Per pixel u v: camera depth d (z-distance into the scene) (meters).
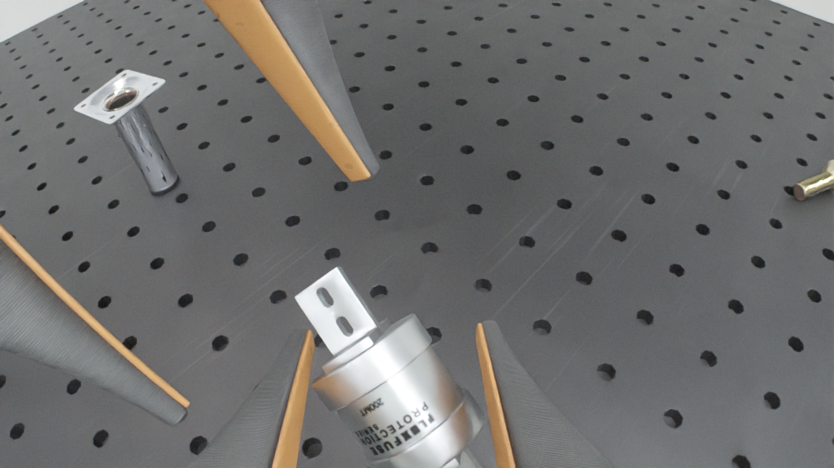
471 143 0.450
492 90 0.503
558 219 0.385
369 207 0.405
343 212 0.403
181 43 0.630
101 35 0.685
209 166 0.453
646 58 0.538
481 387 0.300
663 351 0.305
